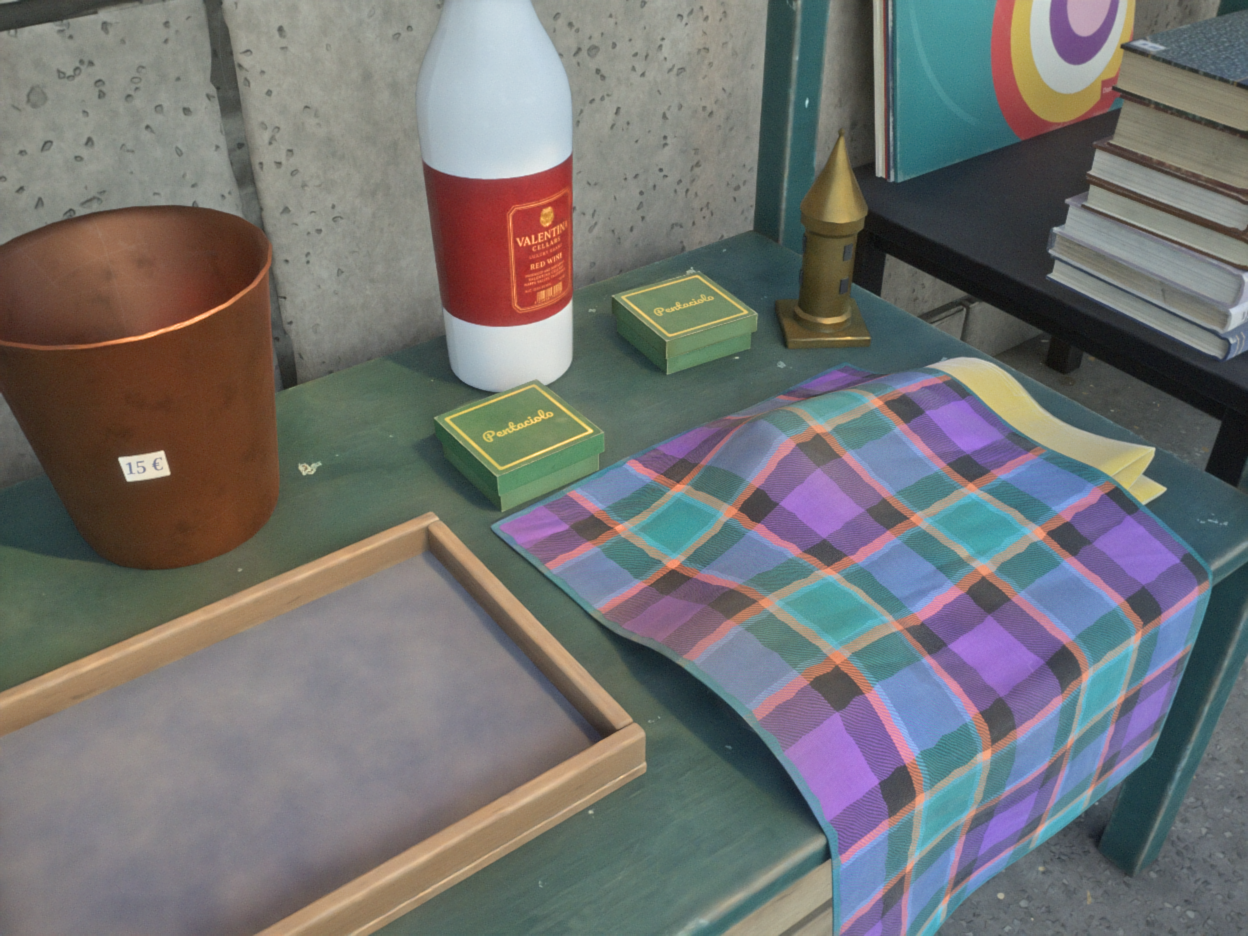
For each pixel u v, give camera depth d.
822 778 0.451
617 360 0.718
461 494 0.613
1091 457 0.609
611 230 0.915
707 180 0.949
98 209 0.674
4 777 0.456
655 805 0.456
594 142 0.863
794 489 0.574
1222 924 0.756
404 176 0.784
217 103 0.693
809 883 0.660
